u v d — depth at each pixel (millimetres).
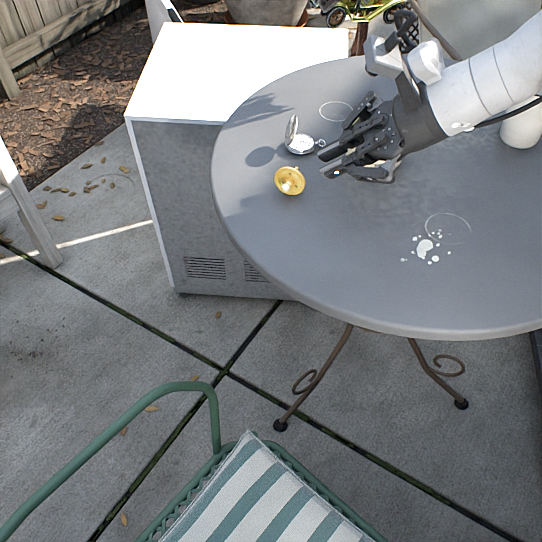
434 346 1427
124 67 2328
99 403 1329
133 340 1444
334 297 664
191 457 1242
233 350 1422
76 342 1441
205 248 1331
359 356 1408
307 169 819
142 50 2408
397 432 1277
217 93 1077
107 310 1507
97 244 1667
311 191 788
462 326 636
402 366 1389
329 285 676
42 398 1339
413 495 1187
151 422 1296
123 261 1623
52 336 1454
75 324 1478
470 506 1171
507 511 1164
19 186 1362
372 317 645
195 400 1332
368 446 1256
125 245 1664
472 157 833
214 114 1032
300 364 1394
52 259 1578
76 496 1189
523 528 1143
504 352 1415
